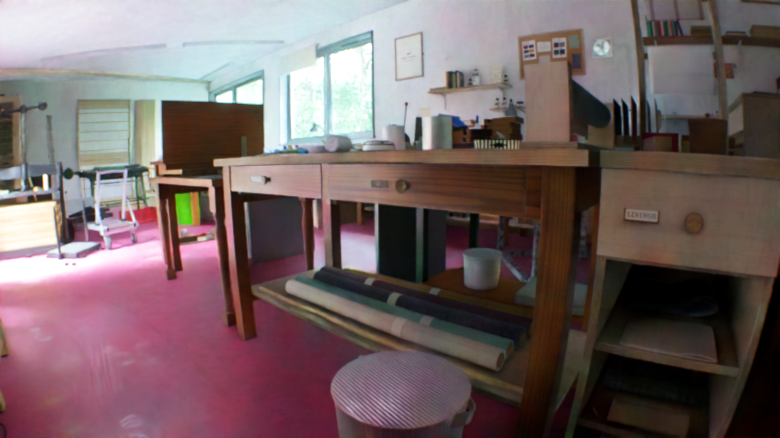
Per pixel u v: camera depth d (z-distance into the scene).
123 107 7.453
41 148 6.158
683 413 0.612
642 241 0.560
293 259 3.167
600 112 0.913
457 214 3.982
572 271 0.693
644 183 0.549
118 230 3.543
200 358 1.495
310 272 1.993
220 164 1.559
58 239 2.937
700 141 0.806
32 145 5.993
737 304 0.586
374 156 0.944
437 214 2.391
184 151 2.707
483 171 0.784
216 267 2.907
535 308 0.731
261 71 7.142
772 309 0.496
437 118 0.880
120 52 4.148
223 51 5.944
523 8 3.614
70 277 2.469
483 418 1.117
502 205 0.764
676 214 0.515
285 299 1.556
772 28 1.817
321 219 4.566
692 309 0.710
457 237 3.929
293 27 5.268
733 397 0.452
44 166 3.225
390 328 1.230
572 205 0.659
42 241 3.111
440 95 4.390
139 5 3.004
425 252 1.917
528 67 0.687
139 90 7.695
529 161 0.679
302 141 6.660
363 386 0.799
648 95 2.920
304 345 1.665
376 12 5.004
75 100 6.600
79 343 1.483
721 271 0.479
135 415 1.051
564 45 3.386
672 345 0.584
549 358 0.716
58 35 2.933
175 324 1.818
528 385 0.753
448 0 4.216
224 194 1.627
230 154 3.006
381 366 0.883
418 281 1.944
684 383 0.657
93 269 2.721
